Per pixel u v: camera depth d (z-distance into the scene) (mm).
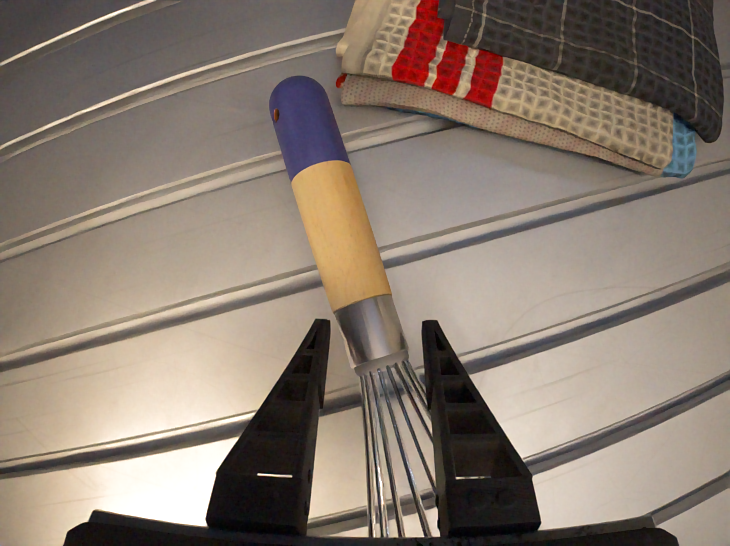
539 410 232
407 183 242
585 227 242
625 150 216
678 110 216
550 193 243
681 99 214
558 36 218
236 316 234
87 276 235
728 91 253
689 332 237
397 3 231
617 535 89
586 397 233
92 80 246
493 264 239
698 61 224
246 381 231
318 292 236
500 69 222
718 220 244
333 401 243
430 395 139
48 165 241
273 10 252
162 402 229
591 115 216
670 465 230
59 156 241
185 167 242
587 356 235
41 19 251
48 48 254
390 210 241
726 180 247
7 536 218
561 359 235
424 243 252
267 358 233
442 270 238
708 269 241
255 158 243
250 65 260
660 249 242
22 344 230
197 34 250
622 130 215
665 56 220
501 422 231
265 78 247
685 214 244
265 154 243
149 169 241
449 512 100
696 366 235
